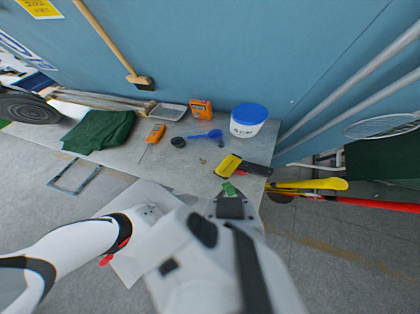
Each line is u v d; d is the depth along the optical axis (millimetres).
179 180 332
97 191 1184
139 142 415
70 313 770
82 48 350
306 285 746
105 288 817
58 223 1060
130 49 308
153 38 265
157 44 275
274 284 59
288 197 989
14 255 138
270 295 53
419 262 756
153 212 401
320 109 280
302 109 336
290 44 209
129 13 232
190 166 351
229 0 180
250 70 272
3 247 998
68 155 1455
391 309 673
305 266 790
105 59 366
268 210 975
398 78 211
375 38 175
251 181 313
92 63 400
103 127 425
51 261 152
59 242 176
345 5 156
